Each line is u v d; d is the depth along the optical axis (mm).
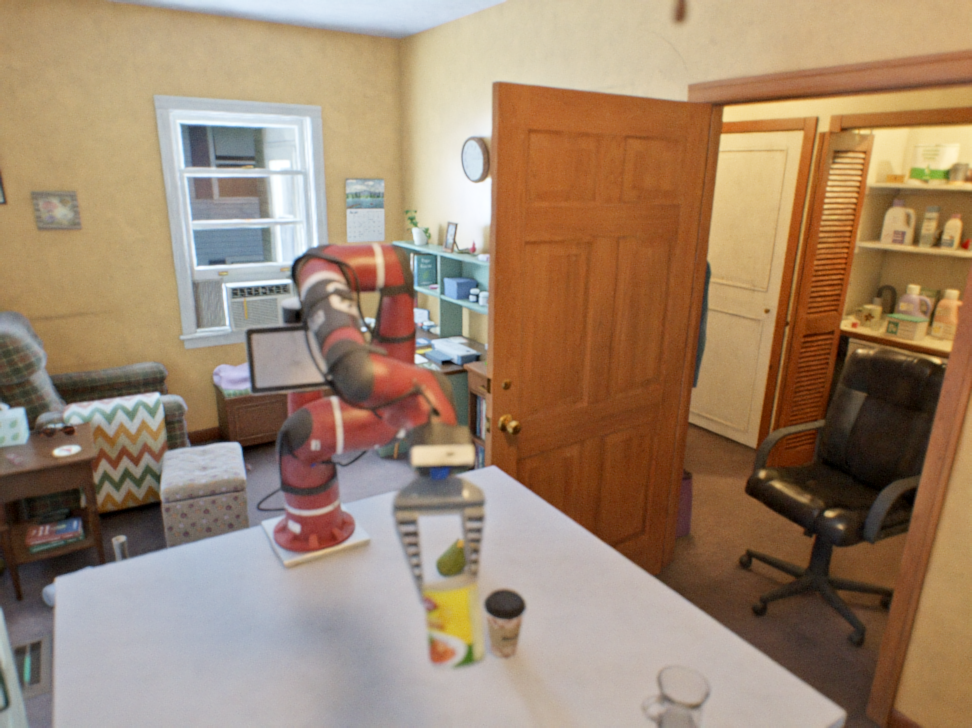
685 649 1323
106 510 3260
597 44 2869
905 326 3665
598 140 2158
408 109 4437
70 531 2849
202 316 4243
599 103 2112
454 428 1044
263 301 4291
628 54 2727
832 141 3389
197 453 3261
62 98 3510
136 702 1169
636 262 2397
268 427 4155
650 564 2938
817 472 2876
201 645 1311
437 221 4320
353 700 1182
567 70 3054
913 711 2114
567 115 2051
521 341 2182
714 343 4543
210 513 3019
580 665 1275
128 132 3710
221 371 4111
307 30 4079
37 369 3119
